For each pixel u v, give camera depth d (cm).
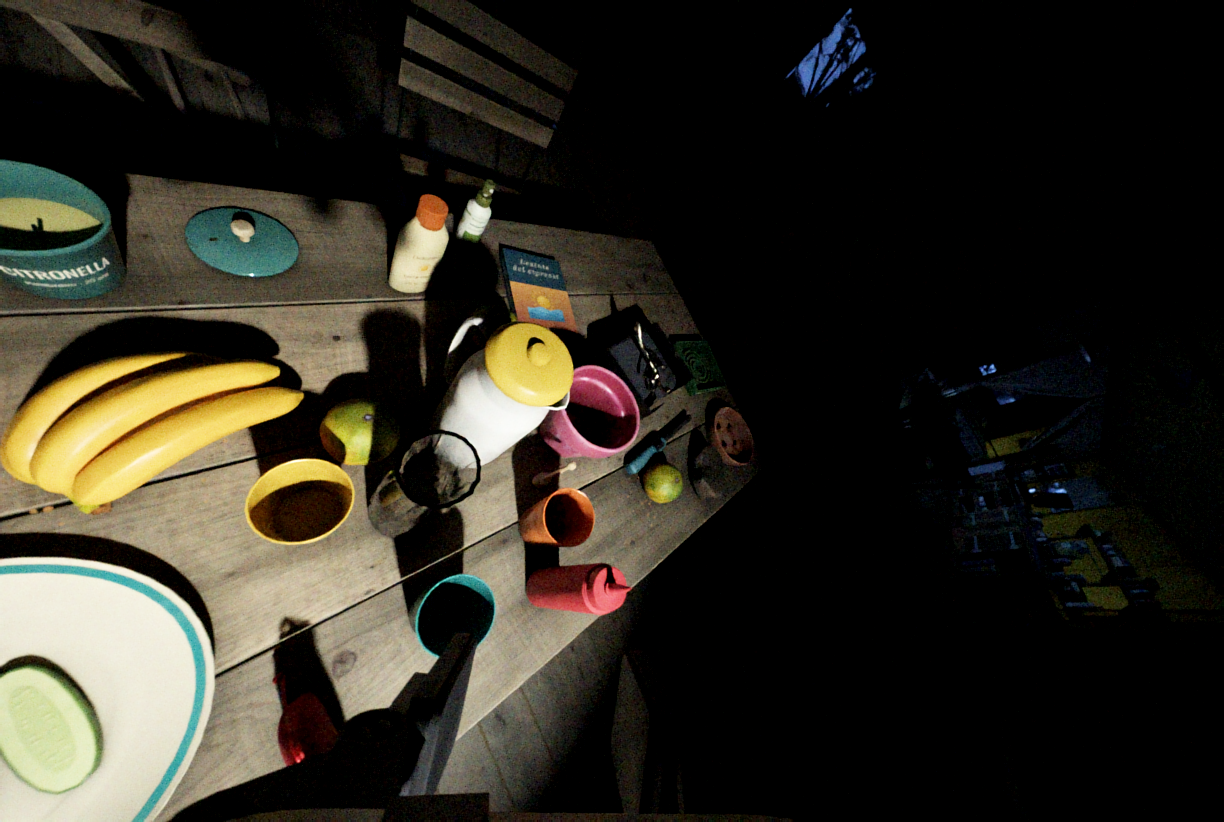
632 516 64.3
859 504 320.1
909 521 395.1
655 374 73.6
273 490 32.3
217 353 37.1
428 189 99.1
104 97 93.6
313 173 124.6
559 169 225.2
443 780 85.6
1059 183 109.4
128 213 36.4
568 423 48.4
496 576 46.5
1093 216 106.3
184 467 32.4
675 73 187.1
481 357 36.0
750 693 158.0
